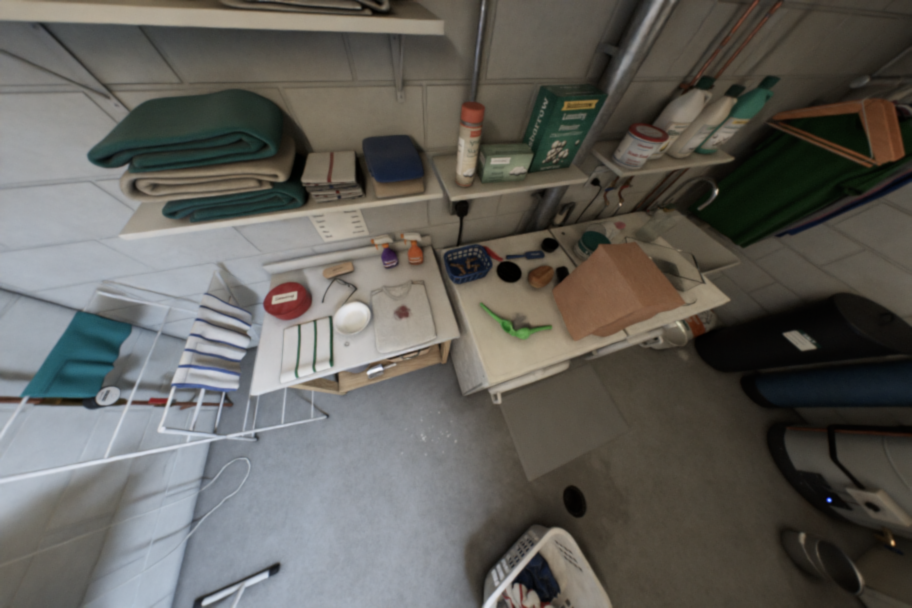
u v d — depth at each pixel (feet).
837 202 3.702
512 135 2.879
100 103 1.679
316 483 4.286
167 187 1.576
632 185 4.254
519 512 4.250
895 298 4.170
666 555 4.063
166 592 3.384
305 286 3.504
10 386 2.501
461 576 3.765
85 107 1.667
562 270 3.476
